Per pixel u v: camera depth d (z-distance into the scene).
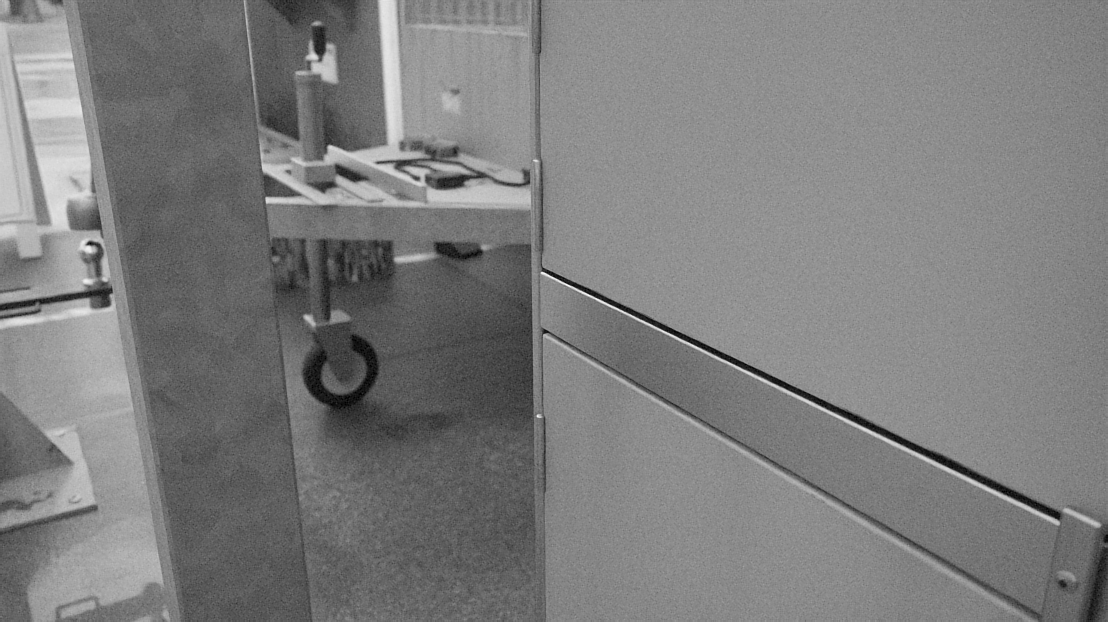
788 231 0.409
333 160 2.290
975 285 0.334
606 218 0.530
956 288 0.341
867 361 0.383
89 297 1.819
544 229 0.594
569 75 0.537
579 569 0.636
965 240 0.334
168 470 0.606
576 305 0.577
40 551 1.640
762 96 0.408
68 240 3.667
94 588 1.538
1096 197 0.291
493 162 2.311
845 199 0.378
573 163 0.550
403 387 2.304
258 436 0.633
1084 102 0.289
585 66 0.521
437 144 2.396
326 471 1.906
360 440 2.036
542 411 0.646
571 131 0.546
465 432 2.069
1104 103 0.284
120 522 1.728
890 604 0.396
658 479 0.532
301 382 2.336
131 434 2.069
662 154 0.476
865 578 0.406
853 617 0.417
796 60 0.387
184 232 0.570
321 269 2.070
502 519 1.731
